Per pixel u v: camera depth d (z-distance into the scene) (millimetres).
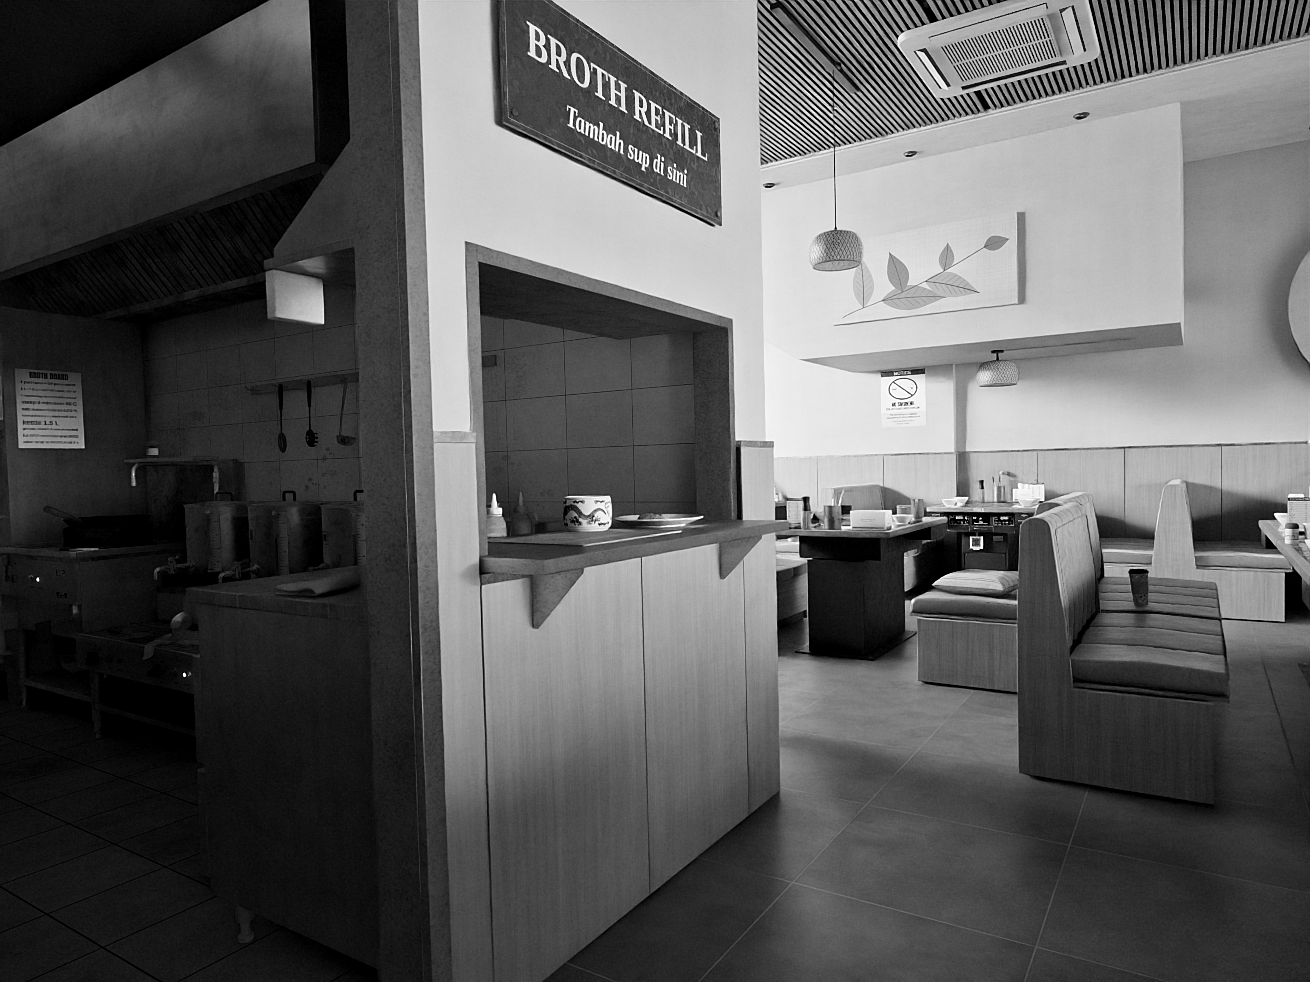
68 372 4428
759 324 2809
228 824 1980
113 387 4617
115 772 3250
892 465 8022
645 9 2232
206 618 1993
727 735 2569
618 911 2085
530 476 3266
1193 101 5579
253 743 1910
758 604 2752
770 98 5543
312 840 1805
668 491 2927
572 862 1932
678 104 2322
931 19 4627
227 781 1975
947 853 2405
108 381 4596
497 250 1752
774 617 2856
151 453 4564
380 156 1552
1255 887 2174
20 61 3358
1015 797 2791
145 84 2824
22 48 3258
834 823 2625
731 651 2592
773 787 2847
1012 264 6145
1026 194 6102
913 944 1957
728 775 2574
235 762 1953
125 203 2929
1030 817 2632
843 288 6840
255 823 1919
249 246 3786
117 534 4092
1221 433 6687
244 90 2524
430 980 1575
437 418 1619
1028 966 1861
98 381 4555
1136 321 5763
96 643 3565
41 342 4330
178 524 4588
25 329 4271
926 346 6533
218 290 4029
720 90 2582
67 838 2658
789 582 5802
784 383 8608
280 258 1769
